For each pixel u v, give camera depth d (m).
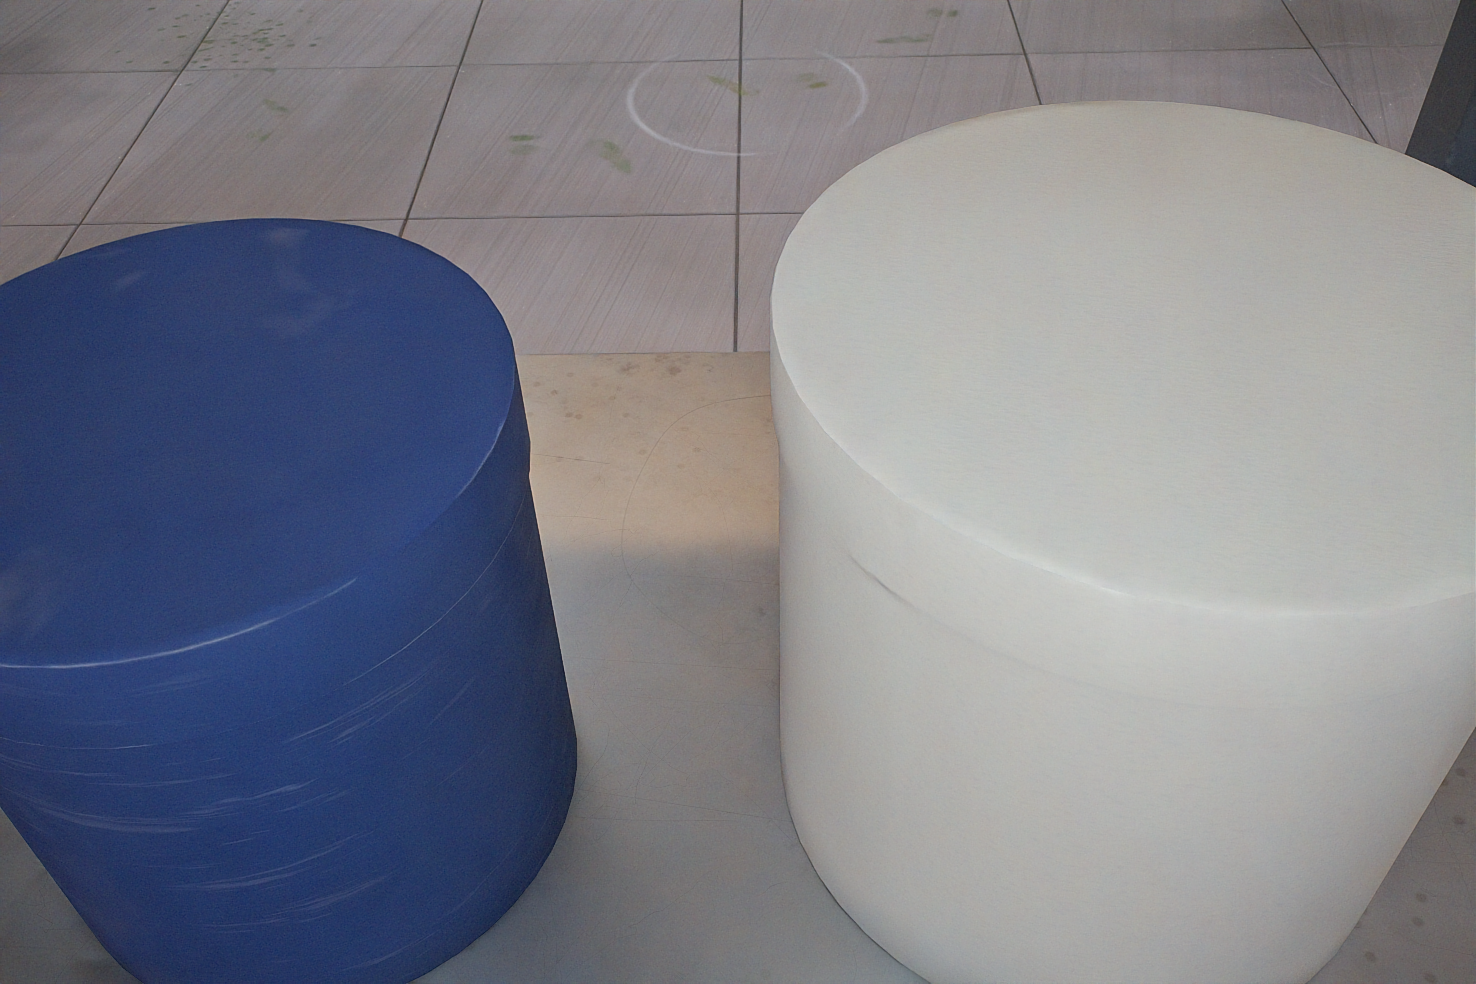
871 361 0.368
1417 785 0.381
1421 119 0.632
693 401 0.707
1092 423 0.347
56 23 1.536
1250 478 0.331
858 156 1.273
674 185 1.244
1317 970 0.467
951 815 0.399
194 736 0.355
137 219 1.227
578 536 0.637
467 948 0.487
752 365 0.727
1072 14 1.481
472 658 0.410
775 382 0.386
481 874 0.469
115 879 0.411
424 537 0.362
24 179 1.285
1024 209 0.422
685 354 0.736
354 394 0.404
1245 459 0.336
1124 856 0.378
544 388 0.718
